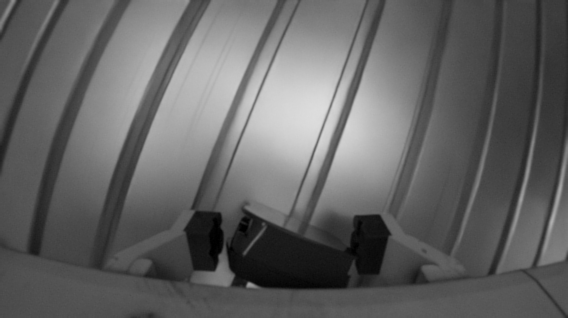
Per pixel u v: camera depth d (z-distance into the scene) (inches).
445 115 5.21
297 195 4.93
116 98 4.65
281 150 4.89
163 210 4.69
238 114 5.31
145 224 4.65
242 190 4.82
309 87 4.97
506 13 5.50
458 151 5.22
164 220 4.68
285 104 4.92
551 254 5.47
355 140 5.02
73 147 4.54
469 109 5.27
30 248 4.45
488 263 5.25
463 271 2.47
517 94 5.43
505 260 5.30
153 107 5.17
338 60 5.03
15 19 4.41
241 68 4.87
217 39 4.84
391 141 5.08
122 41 4.67
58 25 4.54
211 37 4.83
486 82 5.79
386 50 5.12
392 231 3.37
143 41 4.71
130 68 4.68
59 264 2.04
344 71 5.52
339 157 4.98
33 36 4.47
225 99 4.83
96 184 4.58
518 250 5.34
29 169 4.43
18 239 4.35
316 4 5.02
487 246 5.25
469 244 5.20
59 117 4.52
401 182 5.42
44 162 4.47
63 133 4.72
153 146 4.70
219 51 4.84
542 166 5.47
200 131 4.78
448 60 5.26
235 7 4.88
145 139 4.70
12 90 4.41
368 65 5.08
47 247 4.43
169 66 5.21
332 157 5.00
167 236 3.17
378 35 5.12
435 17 5.26
